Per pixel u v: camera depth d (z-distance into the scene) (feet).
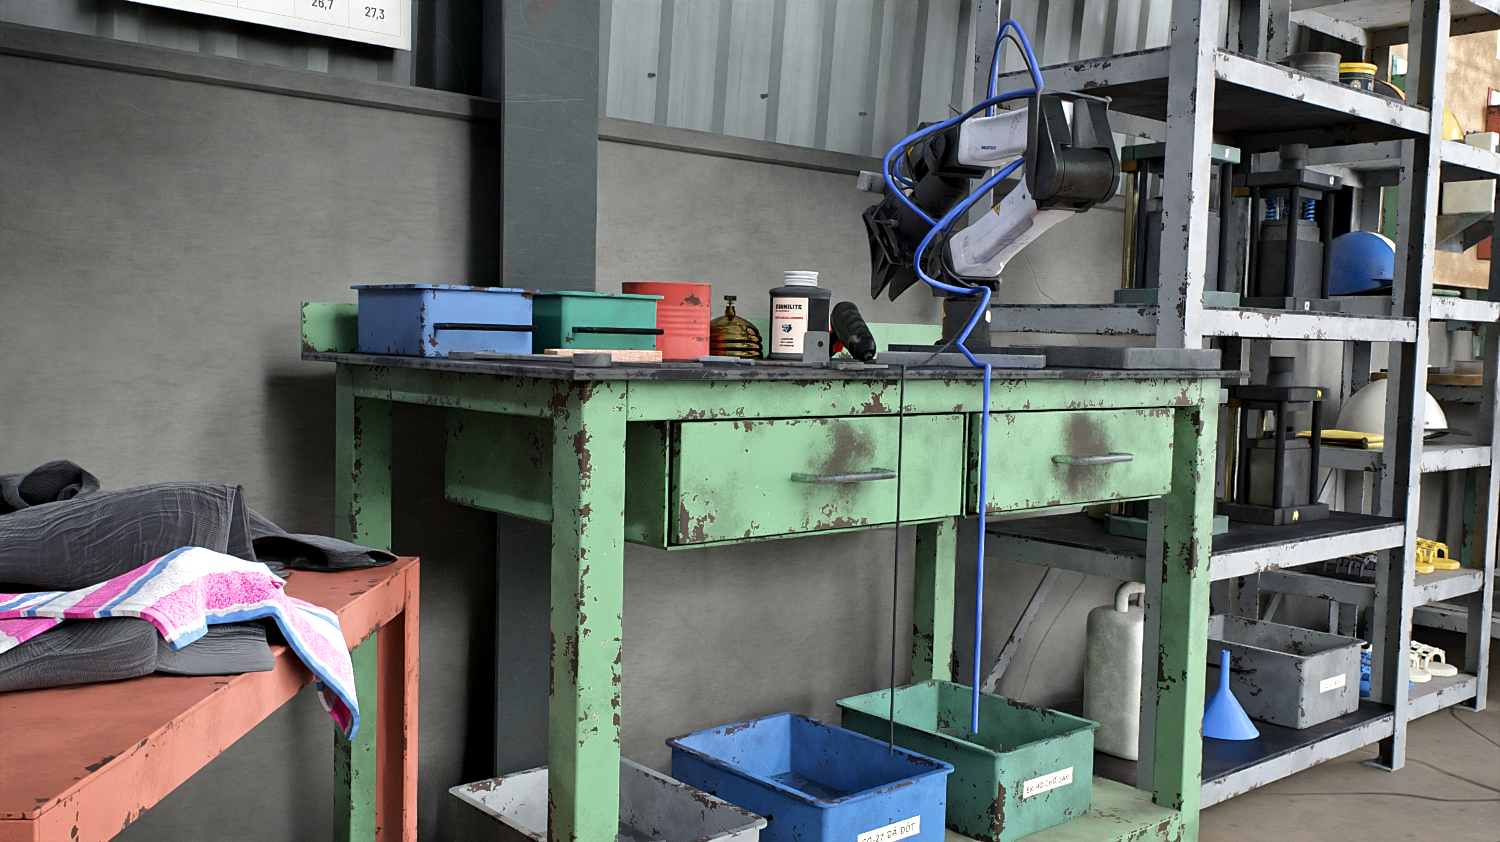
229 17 5.736
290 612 3.074
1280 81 7.316
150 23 5.730
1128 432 5.906
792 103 8.134
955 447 5.147
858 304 7.954
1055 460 5.552
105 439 5.268
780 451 4.550
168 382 5.407
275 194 5.637
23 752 2.278
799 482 4.618
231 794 5.692
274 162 5.625
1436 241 11.931
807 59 8.154
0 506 4.305
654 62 7.433
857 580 8.111
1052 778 6.125
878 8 8.453
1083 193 5.118
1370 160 9.410
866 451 4.826
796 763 6.342
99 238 5.205
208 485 3.583
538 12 5.970
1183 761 6.400
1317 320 7.780
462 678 6.378
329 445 5.865
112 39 5.192
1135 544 7.400
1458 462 9.863
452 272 6.196
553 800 4.189
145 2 5.515
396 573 4.017
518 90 5.931
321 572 3.985
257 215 5.594
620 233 6.797
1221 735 8.068
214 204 5.477
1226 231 7.771
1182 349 6.174
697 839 4.756
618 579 4.141
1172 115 6.860
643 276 6.909
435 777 6.320
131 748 2.315
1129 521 7.651
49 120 5.066
